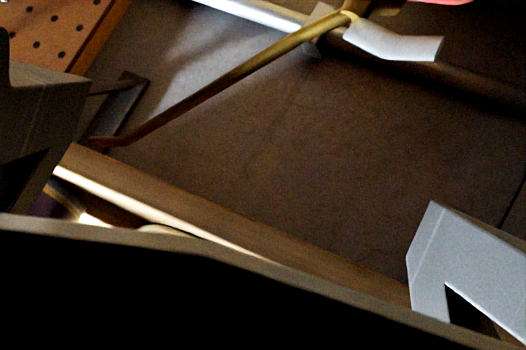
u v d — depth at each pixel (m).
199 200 0.670
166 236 0.070
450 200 0.806
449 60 0.855
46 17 0.945
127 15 0.957
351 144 0.846
